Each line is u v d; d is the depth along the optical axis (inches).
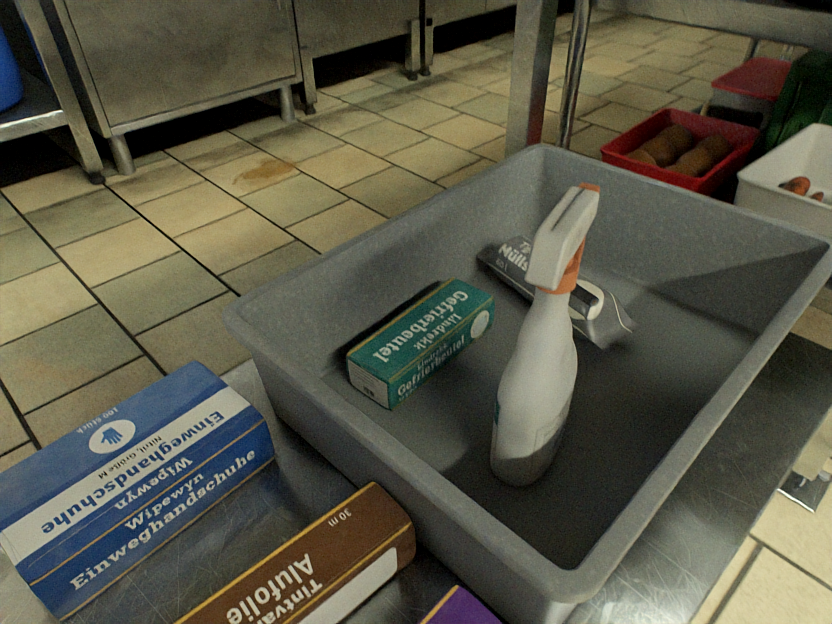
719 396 18.35
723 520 21.16
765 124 48.85
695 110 50.61
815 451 30.29
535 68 32.12
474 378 26.48
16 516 18.75
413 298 29.58
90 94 55.60
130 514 18.83
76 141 57.49
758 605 27.55
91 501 19.11
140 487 19.49
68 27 52.07
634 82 82.81
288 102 71.94
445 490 15.87
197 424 21.52
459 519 15.45
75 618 18.83
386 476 19.25
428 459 23.13
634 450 23.35
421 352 25.12
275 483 22.56
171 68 59.58
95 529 18.36
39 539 18.12
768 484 22.28
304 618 16.83
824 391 25.86
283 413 24.14
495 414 20.62
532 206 34.44
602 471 22.61
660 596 19.11
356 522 18.75
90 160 59.13
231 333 21.43
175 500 20.05
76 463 20.27
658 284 31.20
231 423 21.53
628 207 30.58
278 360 19.82
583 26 34.46
